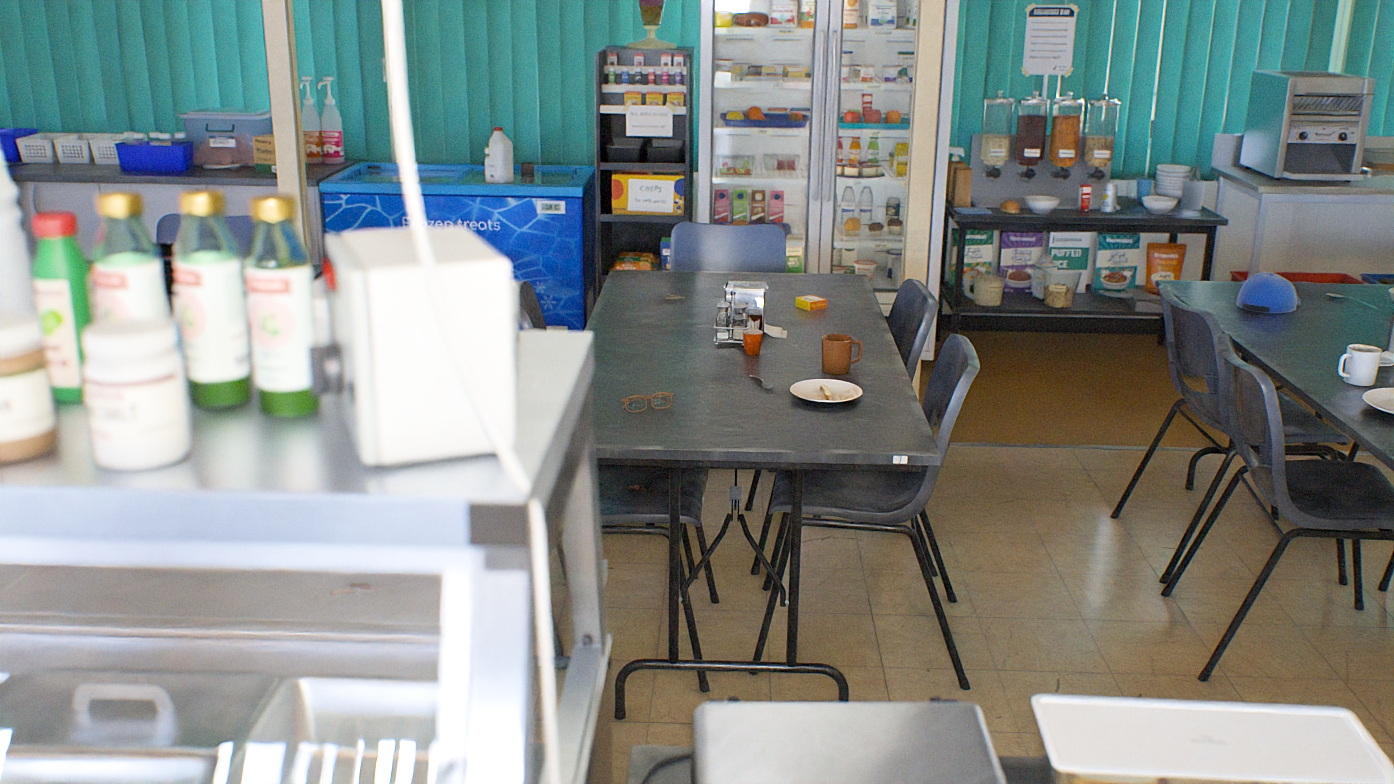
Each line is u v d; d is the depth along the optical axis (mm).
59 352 1204
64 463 1075
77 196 5939
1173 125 6363
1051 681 3445
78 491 1026
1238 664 3542
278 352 1161
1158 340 6535
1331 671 3512
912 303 4134
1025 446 5132
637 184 5872
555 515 1192
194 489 1026
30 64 6419
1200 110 6333
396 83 944
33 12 6355
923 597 3896
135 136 5996
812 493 3451
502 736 1040
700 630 3685
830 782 1502
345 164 6295
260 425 1168
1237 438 3616
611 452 2942
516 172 6389
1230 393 3657
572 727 1511
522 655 1044
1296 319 4104
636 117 5760
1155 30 6229
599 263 5958
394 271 1025
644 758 1790
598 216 5893
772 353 3671
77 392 1218
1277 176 5856
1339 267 6614
